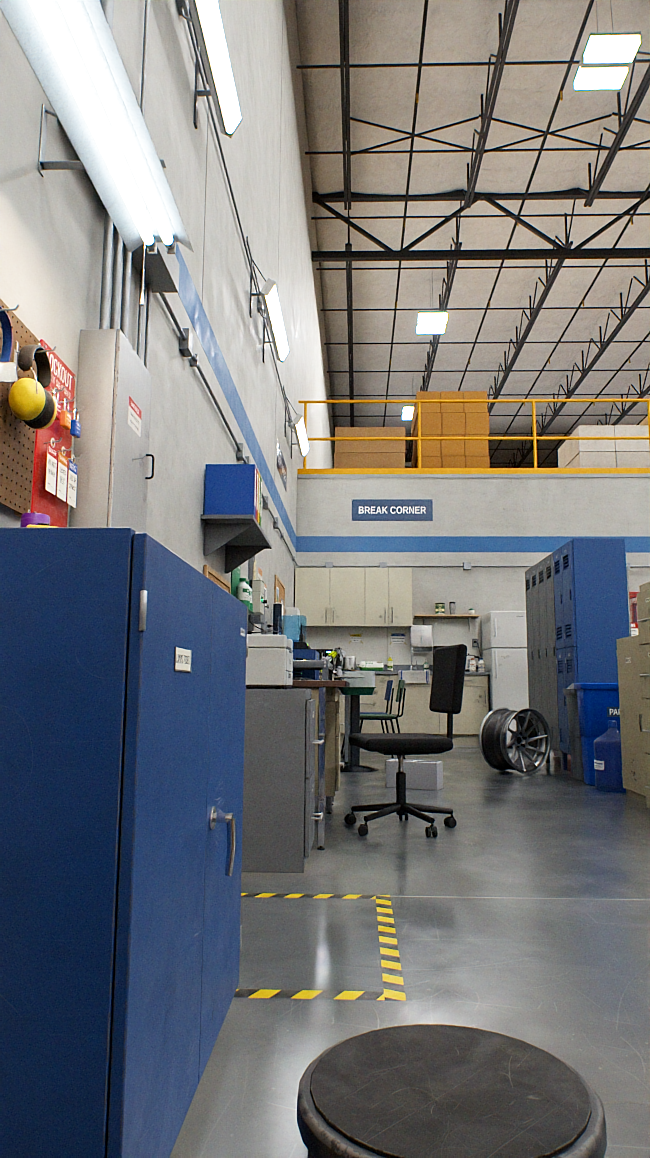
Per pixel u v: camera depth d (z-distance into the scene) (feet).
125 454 7.817
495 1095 2.303
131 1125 3.031
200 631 4.342
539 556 34.154
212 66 12.078
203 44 11.673
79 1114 2.923
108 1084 2.955
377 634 33.875
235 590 17.216
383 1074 2.424
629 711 16.933
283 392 27.484
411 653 32.639
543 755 21.991
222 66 12.199
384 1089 2.334
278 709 10.236
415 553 34.336
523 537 34.290
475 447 36.439
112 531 3.234
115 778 3.092
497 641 31.170
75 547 3.229
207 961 4.566
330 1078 2.397
